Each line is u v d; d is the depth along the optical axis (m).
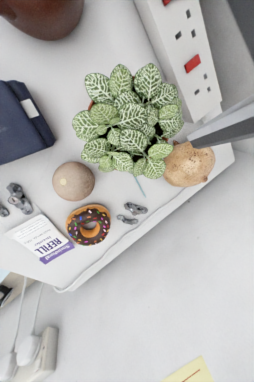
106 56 0.240
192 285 0.335
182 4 0.216
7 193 0.283
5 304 0.649
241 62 0.309
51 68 0.226
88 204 0.346
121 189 0.356
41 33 0.188
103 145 0.189
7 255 0.340
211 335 0.274
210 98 0.289
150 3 0.205
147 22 0.224
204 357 0.263
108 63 0.244
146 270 0.416
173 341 0.297
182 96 0.273
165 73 0.267
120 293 0.416
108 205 0.364
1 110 0.197
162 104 0.190
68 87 0.242
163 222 0.484
